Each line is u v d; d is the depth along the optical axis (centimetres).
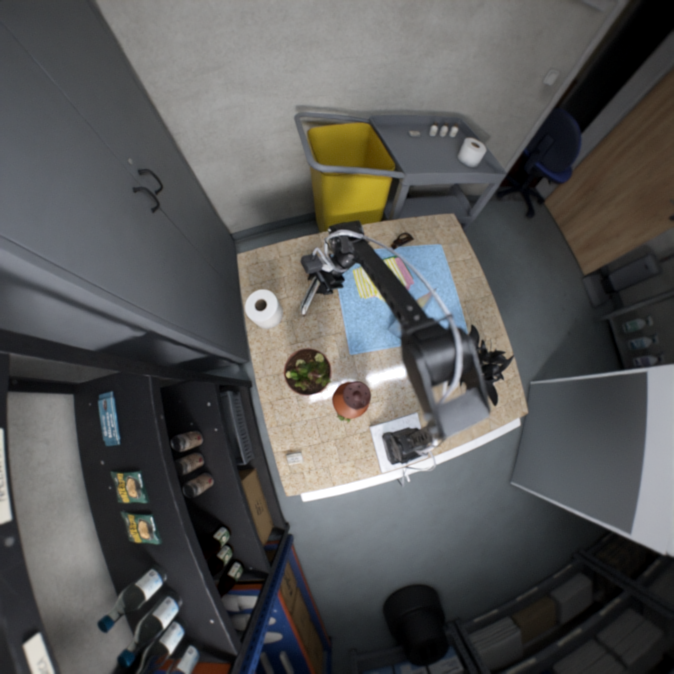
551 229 184.6
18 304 29.5
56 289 31.9
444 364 28.2
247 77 67.3
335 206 96.8
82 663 21.5
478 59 67.7
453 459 138.9
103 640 28.9
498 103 91.0
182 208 89.1
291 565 112.9
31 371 42.7
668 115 60.6
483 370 67.8
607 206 126.9
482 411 28.0
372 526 128.8
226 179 118.2
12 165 18.7
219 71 61.1
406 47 64.2
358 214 105.4
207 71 59.5
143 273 59.3
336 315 86.3
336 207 97.5
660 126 67.4
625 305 155.3
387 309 86.4
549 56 60.5
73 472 47.3
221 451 92.0
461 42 60.8
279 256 91.7
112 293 45.4
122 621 36.7
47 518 33.8
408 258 91.3
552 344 156.8
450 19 51.9
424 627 82.9
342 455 75.4
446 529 126.7
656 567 64.4
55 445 44.5
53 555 30.6
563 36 50.3
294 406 79.0
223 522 84.0
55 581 27.7
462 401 29.0
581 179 140.2
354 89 83.1
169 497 49.7
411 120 93.7
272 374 81.4
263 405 79.0
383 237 93.9
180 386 98.1
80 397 55.1
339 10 48.6
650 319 114.3
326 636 98.3
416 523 128.7
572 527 119.5
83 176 34.7
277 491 134.3
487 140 119.0
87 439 52.0
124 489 47.7
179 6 35.8
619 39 114.8
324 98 85.6
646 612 54.3
